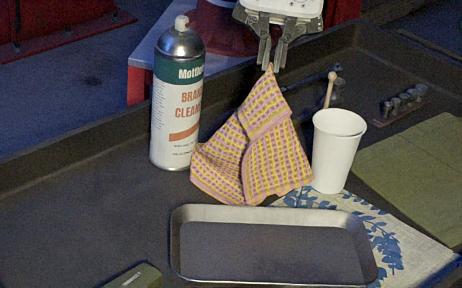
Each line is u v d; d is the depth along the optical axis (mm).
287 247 1007
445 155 1214
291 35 988
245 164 1027
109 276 961
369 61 1436
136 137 1186
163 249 1006
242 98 1301
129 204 1069
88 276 958
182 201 1083
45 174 1096
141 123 1181
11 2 3019
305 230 1036
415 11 3668
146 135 1195
